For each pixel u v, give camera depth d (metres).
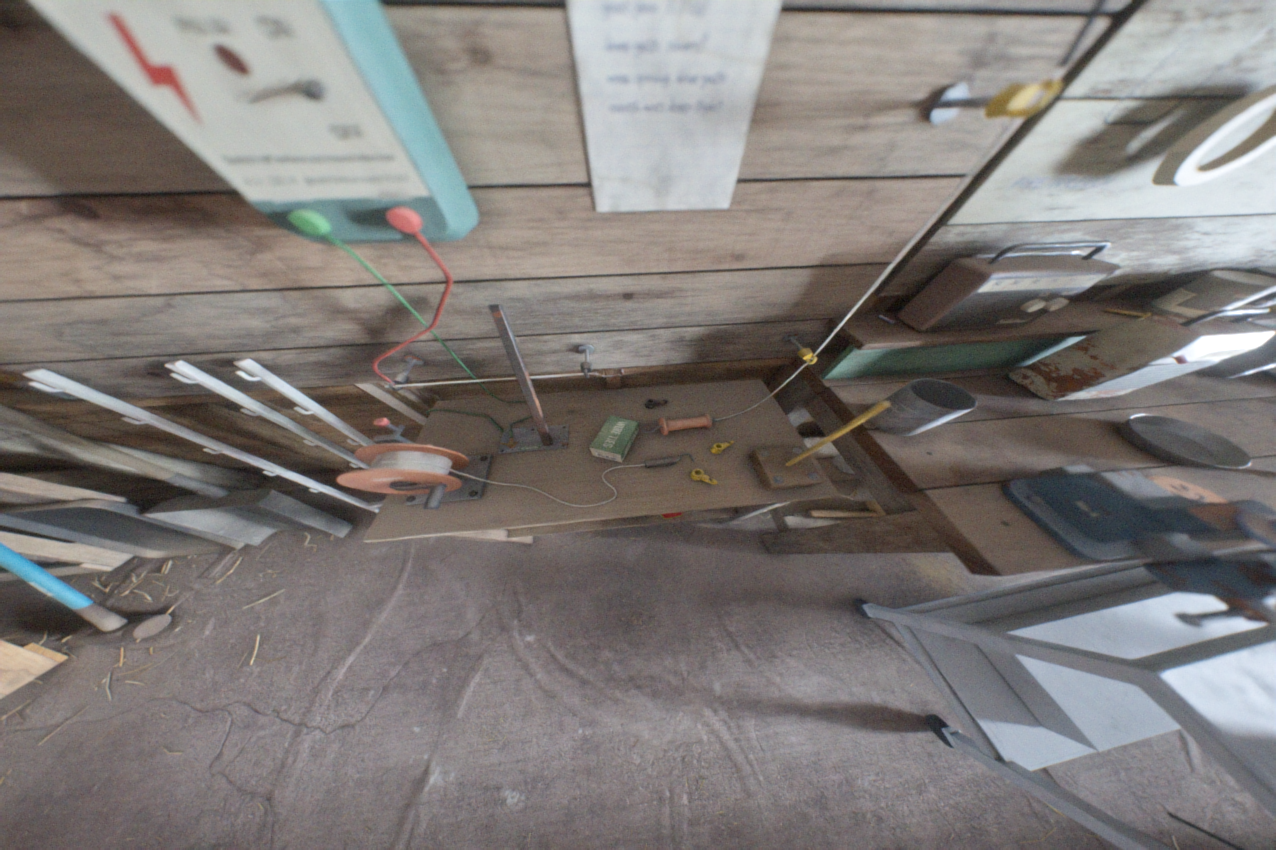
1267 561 0.283
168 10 0.189
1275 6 0.278
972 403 0.472
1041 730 0.679
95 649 0.944
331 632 0.972
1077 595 0.870
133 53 0.202
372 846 0.684
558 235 0.408
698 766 0.765
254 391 0.680
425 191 0.291
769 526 1.215
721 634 0.961
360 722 0.825
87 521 0.945
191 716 0.836
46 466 1.061
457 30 0.246
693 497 0.574
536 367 0.673
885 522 0.580
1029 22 0.272
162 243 0.370
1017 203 0.429
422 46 0.252
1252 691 0.400
